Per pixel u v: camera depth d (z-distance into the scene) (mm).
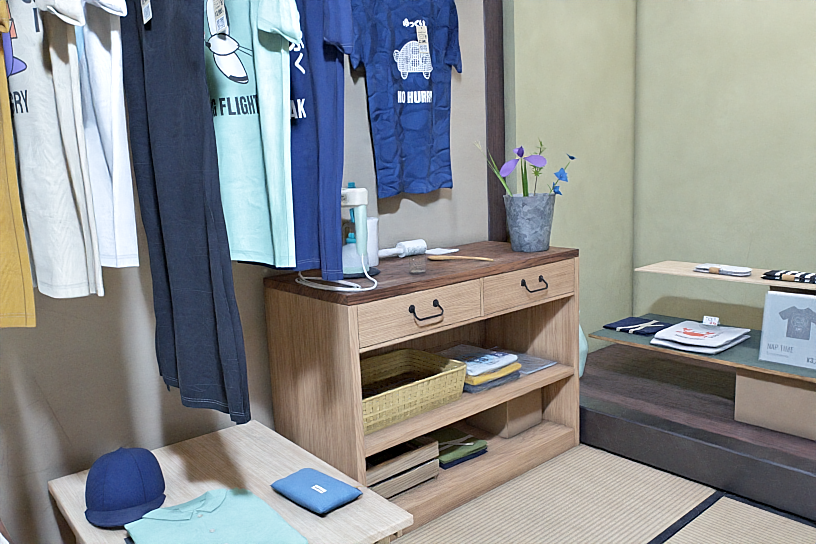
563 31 2749
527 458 2253
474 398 2119
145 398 1831
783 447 2057
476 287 2008
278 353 2014
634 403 2463
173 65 1215
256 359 2042
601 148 3004
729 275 2386
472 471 2127
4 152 961
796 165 2668
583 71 2863
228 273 1201
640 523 1921
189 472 1670
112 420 1779
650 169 3138
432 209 2455
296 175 1415
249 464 1700
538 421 2470
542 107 2709
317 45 1294
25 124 1101
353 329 1721
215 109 1362
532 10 2613
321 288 1793
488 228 2660
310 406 1915
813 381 2018
